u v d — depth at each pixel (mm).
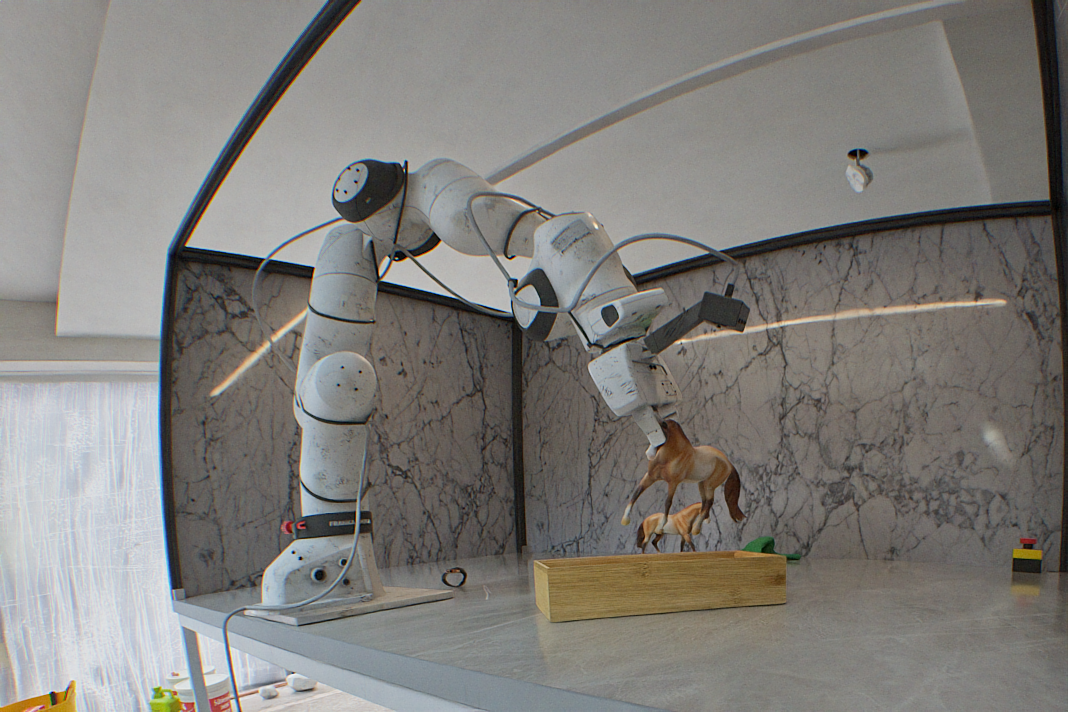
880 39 1011
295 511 1435
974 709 341
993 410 1303
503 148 1478
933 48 1017
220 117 948
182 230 861
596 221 590
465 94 1168
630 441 1868
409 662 502
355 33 828
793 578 1077
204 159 1092
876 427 1464
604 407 1894
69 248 1205
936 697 367
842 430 1512
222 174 729
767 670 440
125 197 1097
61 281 1374
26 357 1671
